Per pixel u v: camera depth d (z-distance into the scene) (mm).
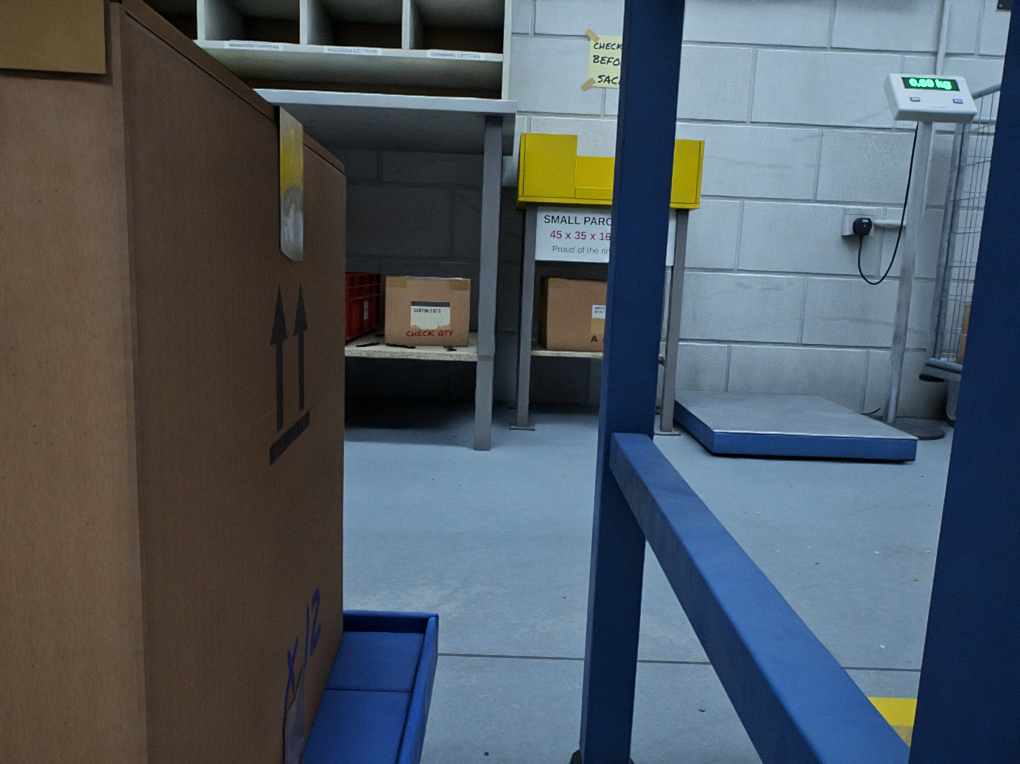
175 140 220
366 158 2319
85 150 189
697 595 331
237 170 280
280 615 373
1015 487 124
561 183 1951
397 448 1799
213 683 271
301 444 409
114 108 189
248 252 297
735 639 277
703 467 1742
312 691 466
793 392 2448
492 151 1700
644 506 456
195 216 238
